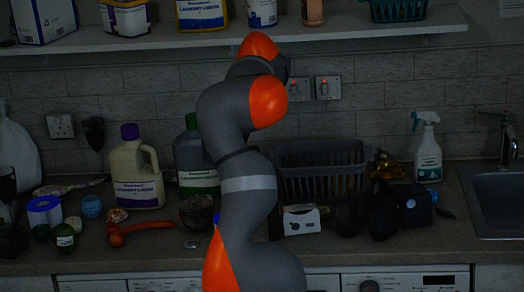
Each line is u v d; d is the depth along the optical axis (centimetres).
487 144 289.2
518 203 283.2
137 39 263.3
